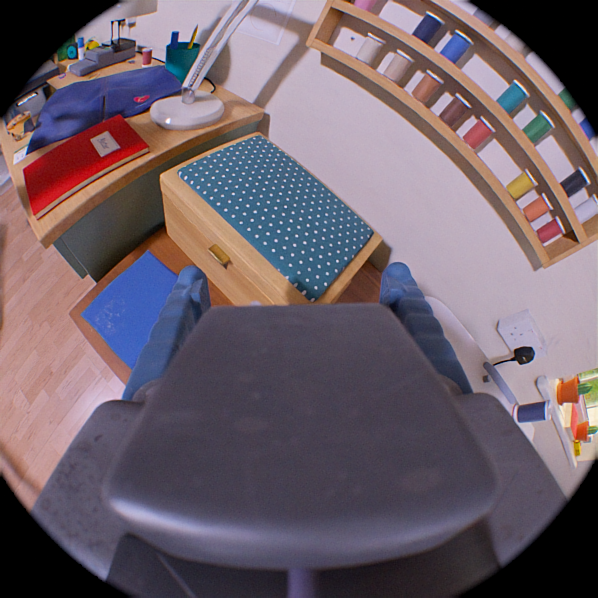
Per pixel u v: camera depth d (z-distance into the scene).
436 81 0.230
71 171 0.247
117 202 0.327
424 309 0.115
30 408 0.653
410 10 0.173
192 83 0.328
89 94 0.313
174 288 0.150
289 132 0.489
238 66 0.405
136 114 0.338
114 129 0.296
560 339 0.367
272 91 0.425
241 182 0.335
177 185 0.312
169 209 0.365
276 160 0.376
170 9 0.302
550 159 0.207
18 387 0.653
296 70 0.362
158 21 0.342
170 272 0.429
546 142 0.195
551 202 0.247
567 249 0.239
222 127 0.398
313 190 0.377
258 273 0.313
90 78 0.337
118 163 0.286
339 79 0.340
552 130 0.175
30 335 0.766
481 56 0.173
